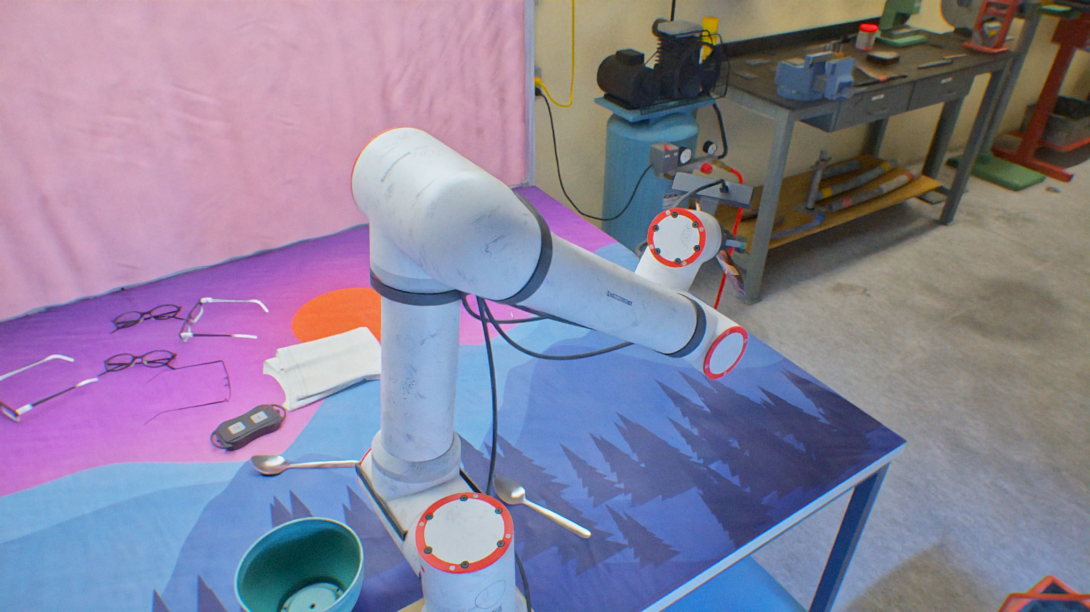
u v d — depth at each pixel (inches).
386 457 35.36
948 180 168.03
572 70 103.45
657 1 111.76
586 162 120.13
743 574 69.58
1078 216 153.95
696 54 101.25
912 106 120.81
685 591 42.25
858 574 80.25
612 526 44.92
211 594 40.56
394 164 28.20
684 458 49.76
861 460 49.91
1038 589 68.01
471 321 62.57
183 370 56.48
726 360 37.20
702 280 130.12
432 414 33.99
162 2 56.74
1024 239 145.07
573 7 98.35
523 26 75.55
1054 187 165.90
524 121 81.28
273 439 50.53
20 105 54.93
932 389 106.46
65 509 45.22
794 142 147.27
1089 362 112.46
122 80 57.96
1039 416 102.06
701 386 56.04
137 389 54.56
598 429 51.93
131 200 62.64
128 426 51.32
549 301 27.64
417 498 35.35
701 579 42.72
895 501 88.91
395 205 27.40
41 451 49.20
